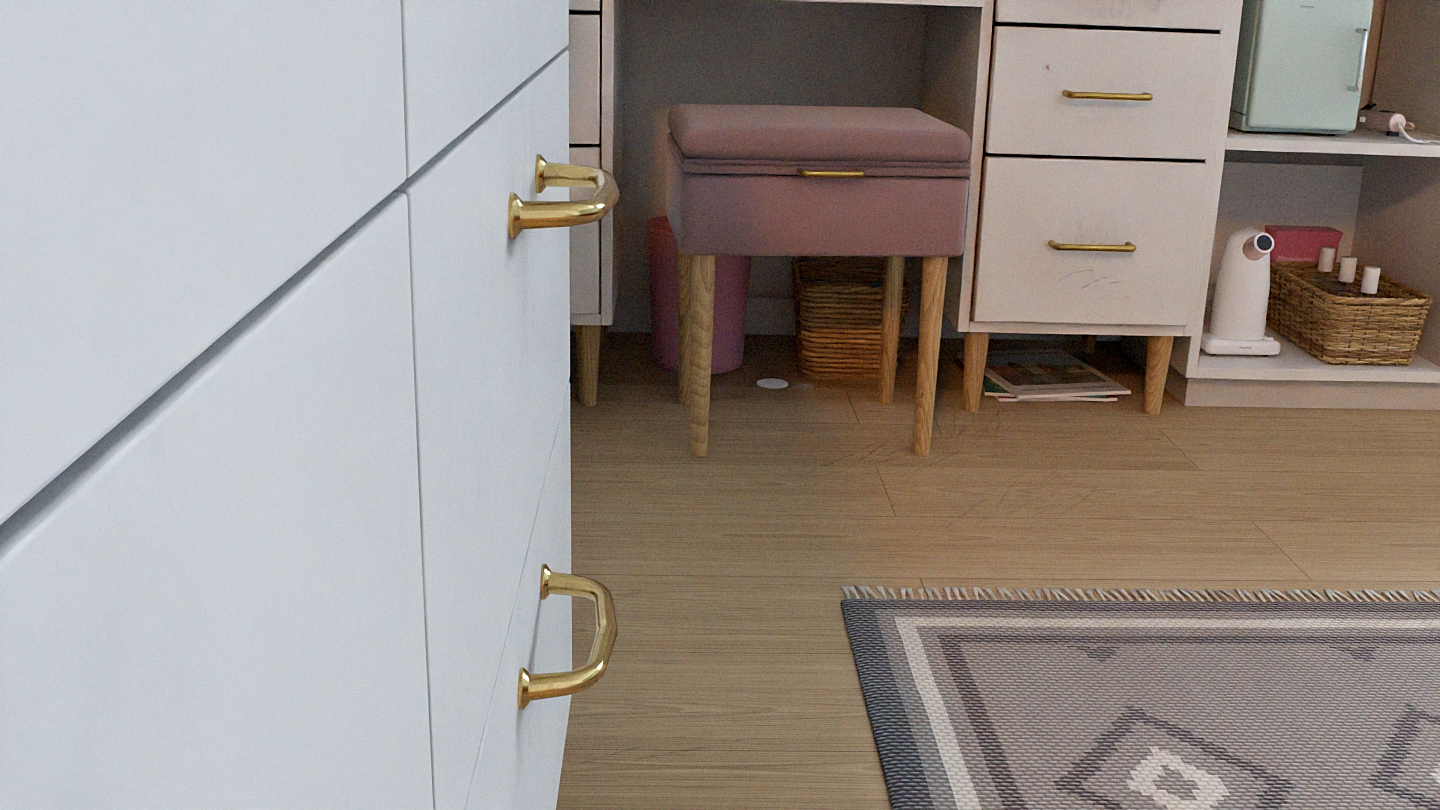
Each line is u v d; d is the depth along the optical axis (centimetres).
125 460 18.6
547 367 84.8
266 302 26.2
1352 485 201.4
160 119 19.6
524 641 73.2
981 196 222.0
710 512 185.6
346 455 31.7
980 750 129.9
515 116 65.0
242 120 23.5
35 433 15.9
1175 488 198.5
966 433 219.4
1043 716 136.1
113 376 18.1
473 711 53.7
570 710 136.1
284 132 26.1
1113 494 195.6
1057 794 123.2
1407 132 233.9
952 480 199.4
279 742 26.3
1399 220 248.7
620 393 234.7
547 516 86.5
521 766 72.4
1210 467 207.2
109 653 18.1
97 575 17.7
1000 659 147.1
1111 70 209.1
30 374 15.7
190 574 21.2
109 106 17.8
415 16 39.1
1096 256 217.7
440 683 45.6
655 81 258.6
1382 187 255.0
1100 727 134.3
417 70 39.7
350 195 31.6
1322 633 154.4
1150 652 149.3
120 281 18.3
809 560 171.6
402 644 38.8
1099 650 149.5
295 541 27.4
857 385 242.7
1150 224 216.4
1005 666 145.7
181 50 20.4
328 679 30.2
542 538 83.2
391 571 37.1
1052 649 149.5
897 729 133.2
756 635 152.3
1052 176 213.7
